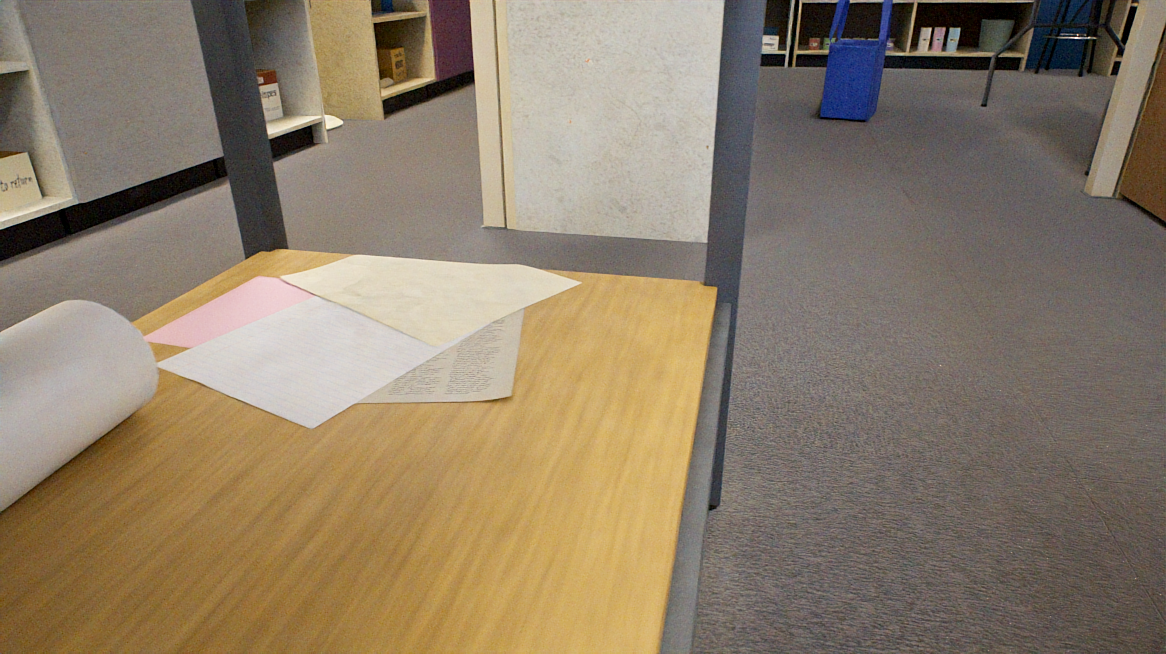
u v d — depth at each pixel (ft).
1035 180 8.278
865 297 5.376
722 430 3.073
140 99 6.998
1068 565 2.971
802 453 3.652
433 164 9.085
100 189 6.656
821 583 2.883
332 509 1.666
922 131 10.771
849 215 7.154
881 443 3.728
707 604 2.789
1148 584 2.882
